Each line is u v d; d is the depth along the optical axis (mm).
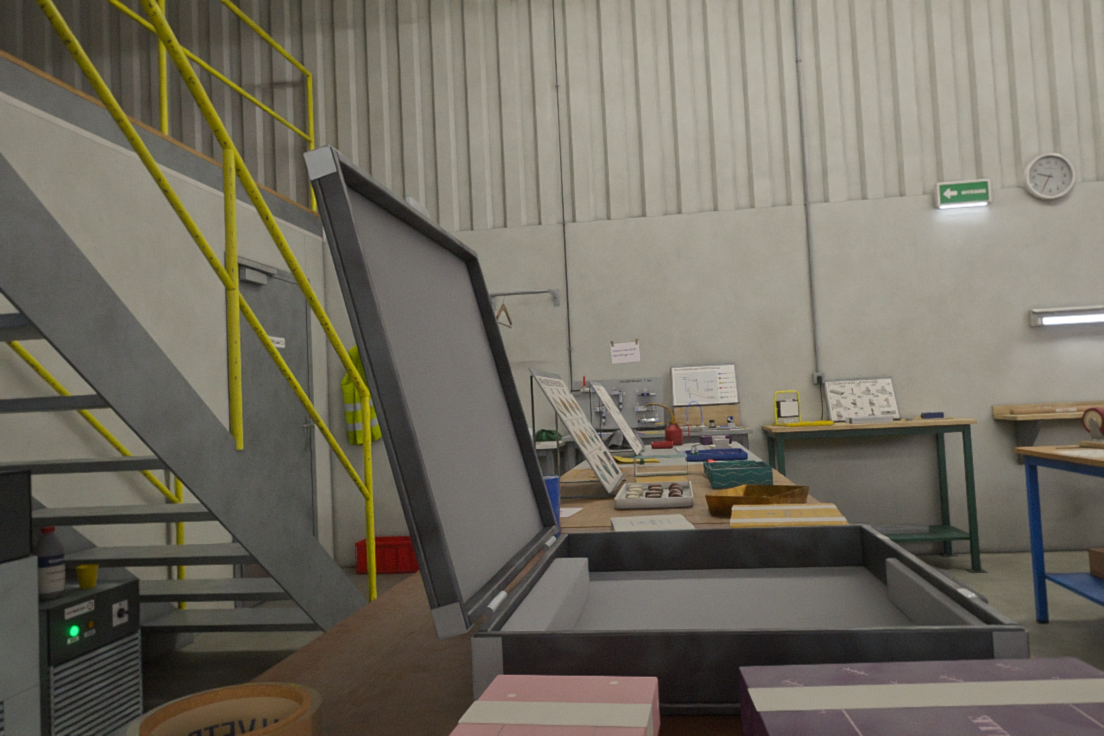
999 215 5355
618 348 5655
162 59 4213
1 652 2061
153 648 3751
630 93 5754
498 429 877
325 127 6051
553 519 947
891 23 5511
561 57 5831
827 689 404
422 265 774
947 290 5380
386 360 555
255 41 6124
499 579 658
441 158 5882
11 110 3181
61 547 2532
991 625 502
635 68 5747
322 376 5844
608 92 5738
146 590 3445
